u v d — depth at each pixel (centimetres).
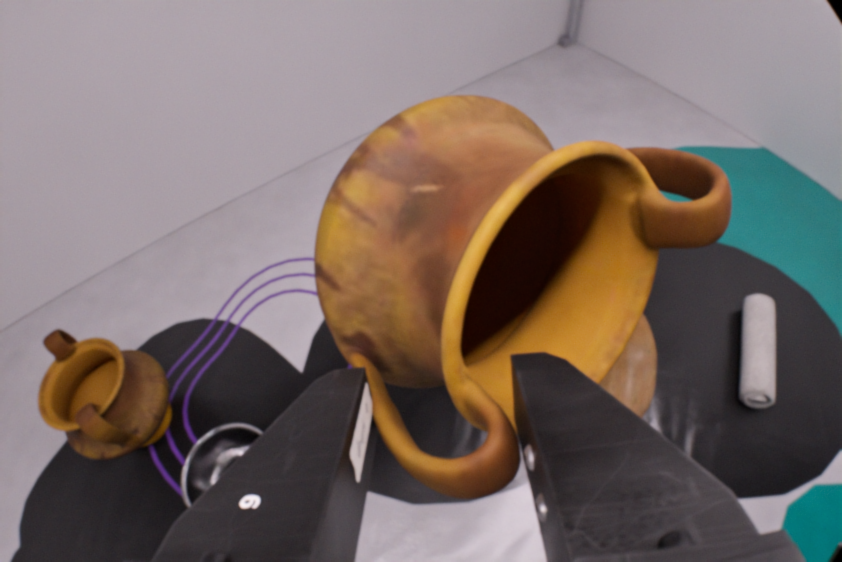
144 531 44.8
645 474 8.2
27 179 51.6
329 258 15.0
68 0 41.6
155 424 44.8
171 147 60.5
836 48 48.0
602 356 17.2
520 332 20.4
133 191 61.6
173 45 51.6
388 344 16.1
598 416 10.0
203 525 8.7
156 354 57.4
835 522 36.5
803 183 61.9
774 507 39.1
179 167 63.3
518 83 82.5
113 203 61.0
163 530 44.8
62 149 52.0
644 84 79.1
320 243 15.3
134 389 43.7
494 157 13.9
